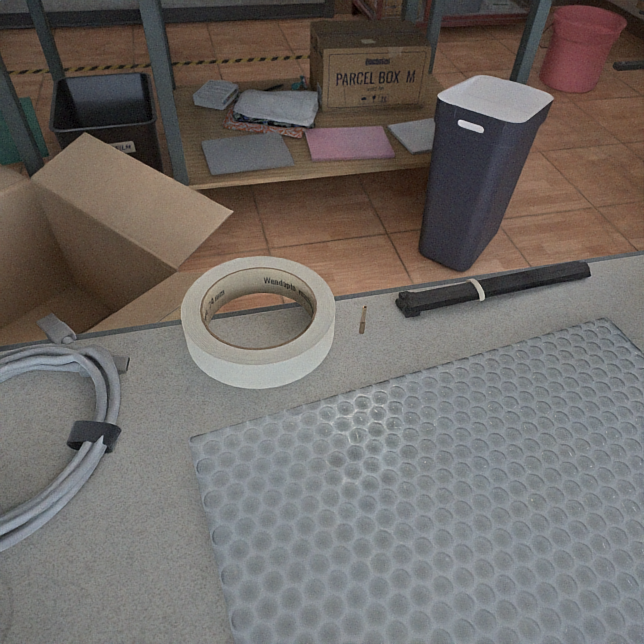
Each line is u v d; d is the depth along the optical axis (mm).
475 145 1315
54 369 328
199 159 1656
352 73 1818
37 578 250
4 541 255
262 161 1632
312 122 1803
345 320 373
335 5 3161
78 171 1255
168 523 271
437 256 1638
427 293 380
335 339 360
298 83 2006
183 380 331
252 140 1716
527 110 1383
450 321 377
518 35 3100
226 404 321
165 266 1094
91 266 1364
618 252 1757
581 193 1989
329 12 3126
